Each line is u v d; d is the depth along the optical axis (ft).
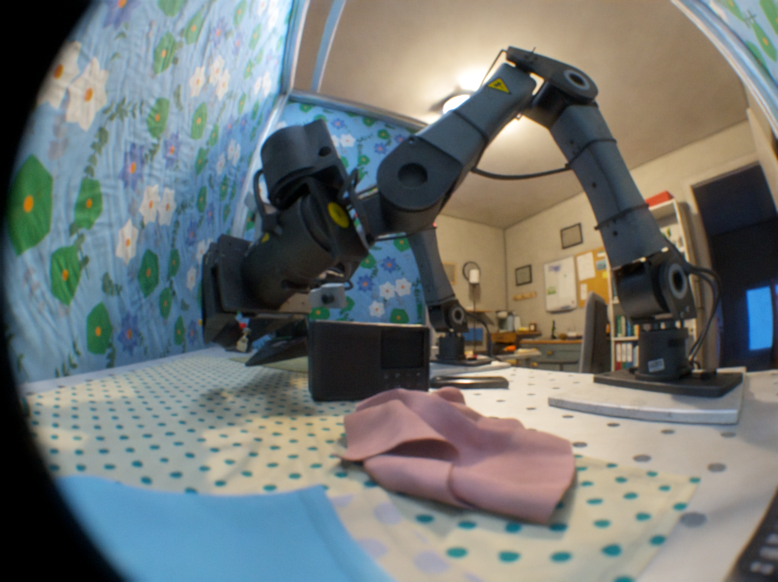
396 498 0.336
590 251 9.446
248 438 0.439
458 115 0.742
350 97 5.463
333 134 3.110
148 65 0.363
